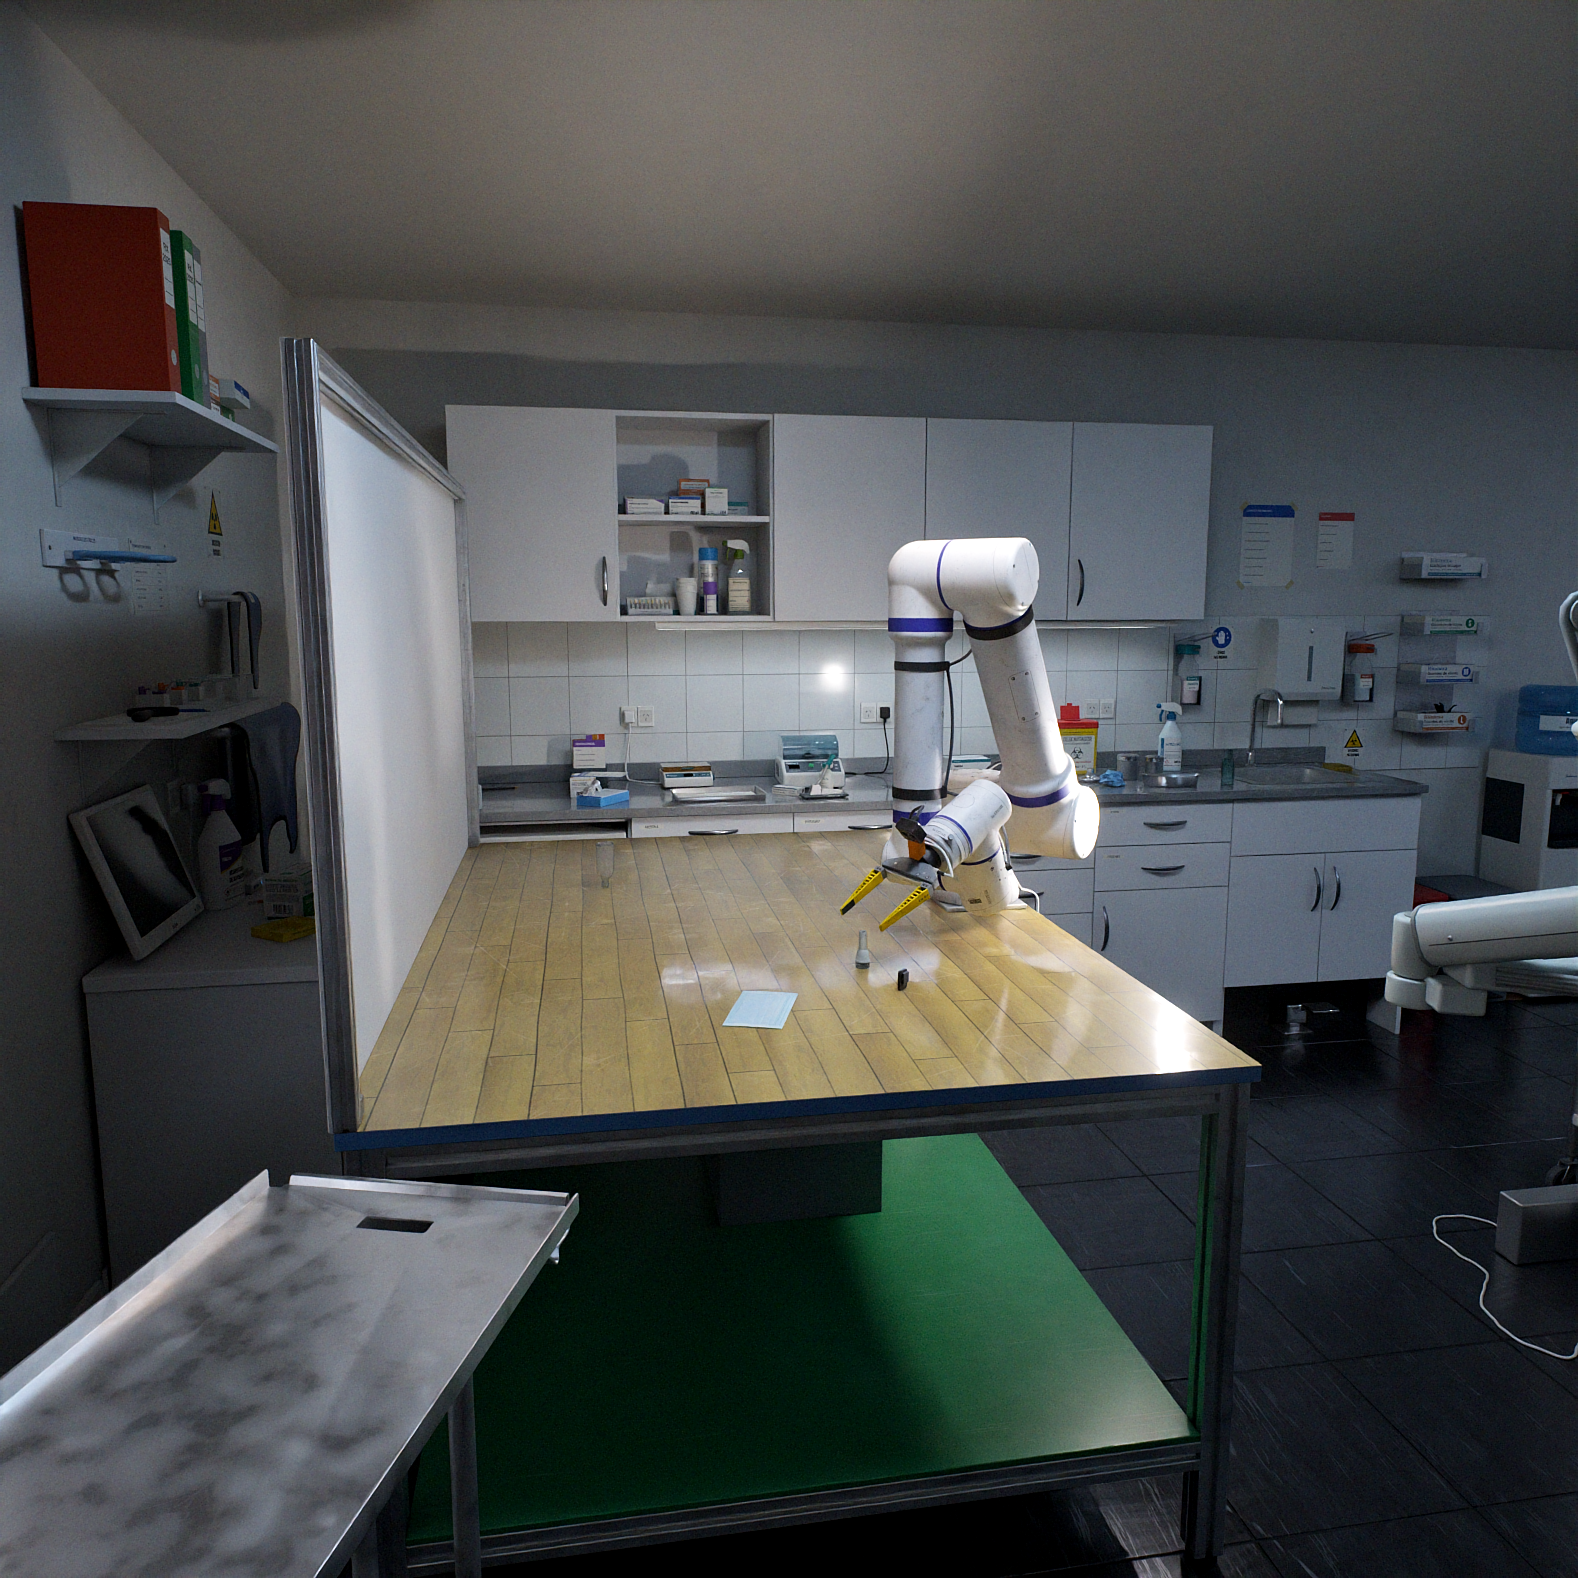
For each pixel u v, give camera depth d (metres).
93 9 1.944
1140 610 4.068
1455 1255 2.790
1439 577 4.473
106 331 1.938
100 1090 2.073
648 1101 1.631
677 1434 1.847
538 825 3.737
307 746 1.458
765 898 2.750
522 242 3.202
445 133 2.458
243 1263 1.094
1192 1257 2.783
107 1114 2.081
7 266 1.870
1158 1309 2.578
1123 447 3.974
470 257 3.341
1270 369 4.371
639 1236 2.425
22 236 1.924
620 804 3.647
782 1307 2.180
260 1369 0.943
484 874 2.994
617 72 2.176
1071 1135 3.420
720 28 2.009
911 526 3.887
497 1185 2.637
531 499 3.667
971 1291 2.231
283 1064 2.121
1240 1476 2.085
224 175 2.699
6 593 1.838
